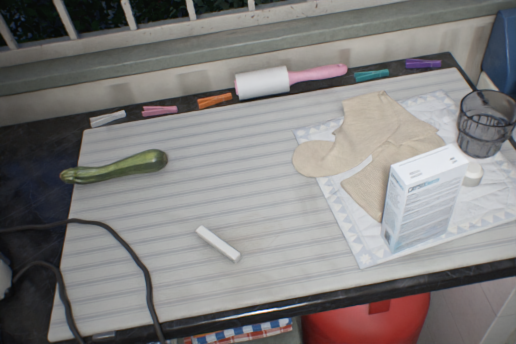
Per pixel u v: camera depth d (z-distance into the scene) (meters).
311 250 0.671
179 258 0.682
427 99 0.861
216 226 0.715
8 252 0.733
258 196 0.746
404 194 0.555
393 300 1.013
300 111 0.873
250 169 0.787
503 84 0.927
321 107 0.875
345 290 0.638
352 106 0.854
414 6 0.912
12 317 0.657
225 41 0.890
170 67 0.895
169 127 0.877
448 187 0.579
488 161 0.749
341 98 0.887
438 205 0.602
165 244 0.701
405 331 1.016
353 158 0.773
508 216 0.677
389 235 0.641
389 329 1.004
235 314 0.629
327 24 0.897
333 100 0.885
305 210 0.719
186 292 0.644
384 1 0.921
